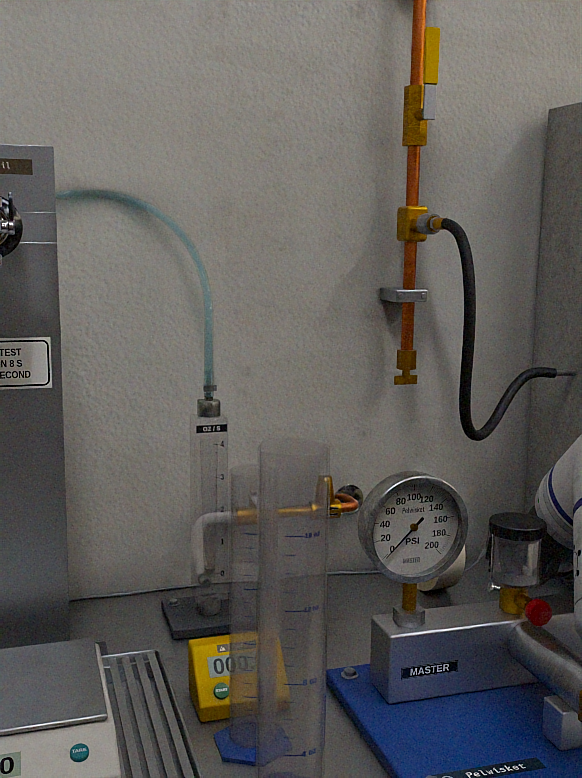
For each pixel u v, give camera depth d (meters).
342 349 1.179
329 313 1.165
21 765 0.702
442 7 1.139
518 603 0.889
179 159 1.076
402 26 1.128
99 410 1.100
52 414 0.888
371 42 1.120
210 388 1.017
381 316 1.187
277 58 1.090
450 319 1.217
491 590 1.173
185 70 1.061
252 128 1.095
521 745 0.798
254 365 1.147
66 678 0.803
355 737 0.831
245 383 1.148
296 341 1.158
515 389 1.120
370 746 0.812
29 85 1.015
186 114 1.070
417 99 1.093
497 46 1.170
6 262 0.852
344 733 0.837
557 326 1.183
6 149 0.835
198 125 1.076
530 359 1.264
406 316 1.145
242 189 1.104
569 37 1.197
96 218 1.060
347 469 1.211
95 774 0.701
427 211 1.117
